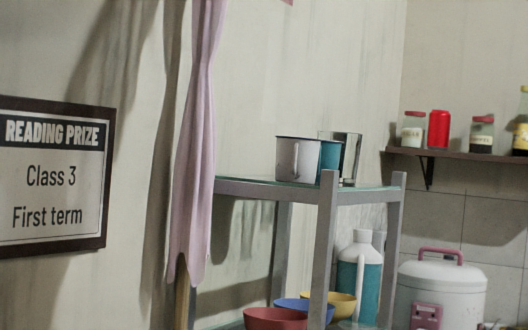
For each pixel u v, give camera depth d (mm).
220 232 1750
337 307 1797
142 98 1453
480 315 2318
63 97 1264
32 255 1213
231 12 1705
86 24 1296
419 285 2292
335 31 2214
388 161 2720
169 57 1516
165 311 1584
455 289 2266
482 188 2649
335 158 1651
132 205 1456
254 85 1826
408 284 2318
